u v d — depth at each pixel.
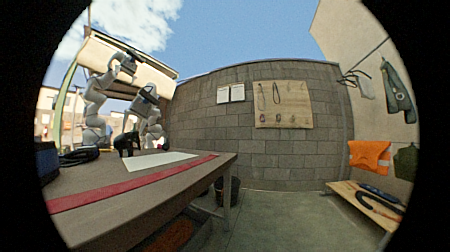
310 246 0.197
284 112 0.964
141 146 1.344
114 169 0.114
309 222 0.389
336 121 0.671
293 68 0.870
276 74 0.982
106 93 1.234
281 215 0.578
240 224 0.550
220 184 1.032
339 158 0.649
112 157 0.185
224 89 1.259
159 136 0.795
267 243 0.335
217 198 0.808
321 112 0.768
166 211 0.080
